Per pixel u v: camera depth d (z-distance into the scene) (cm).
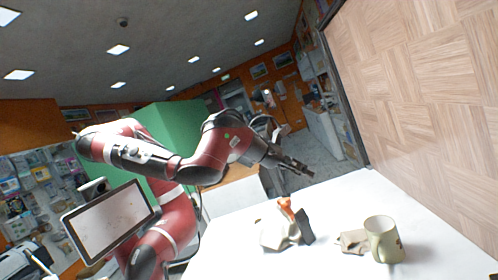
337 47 113.6
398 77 71.0
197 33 363.3
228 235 129.4
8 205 248.6
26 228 252.5
